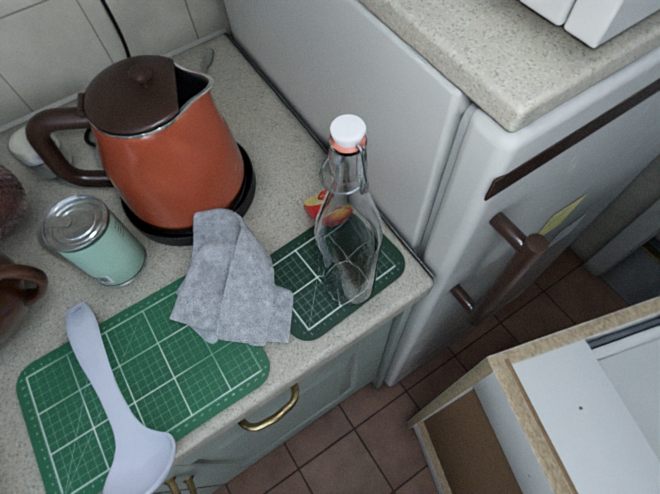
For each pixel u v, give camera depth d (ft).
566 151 1.377
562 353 1.765
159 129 1.484
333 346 1.718
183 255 1.929
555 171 1.491
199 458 2.471
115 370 1.696
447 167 1.424
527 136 1.097
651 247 5.091
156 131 1.484
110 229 1.631
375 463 4.175
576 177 1.758
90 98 1.521
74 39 2.188
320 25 1.586
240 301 1.709
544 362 1.751
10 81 2.168
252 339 1.660
